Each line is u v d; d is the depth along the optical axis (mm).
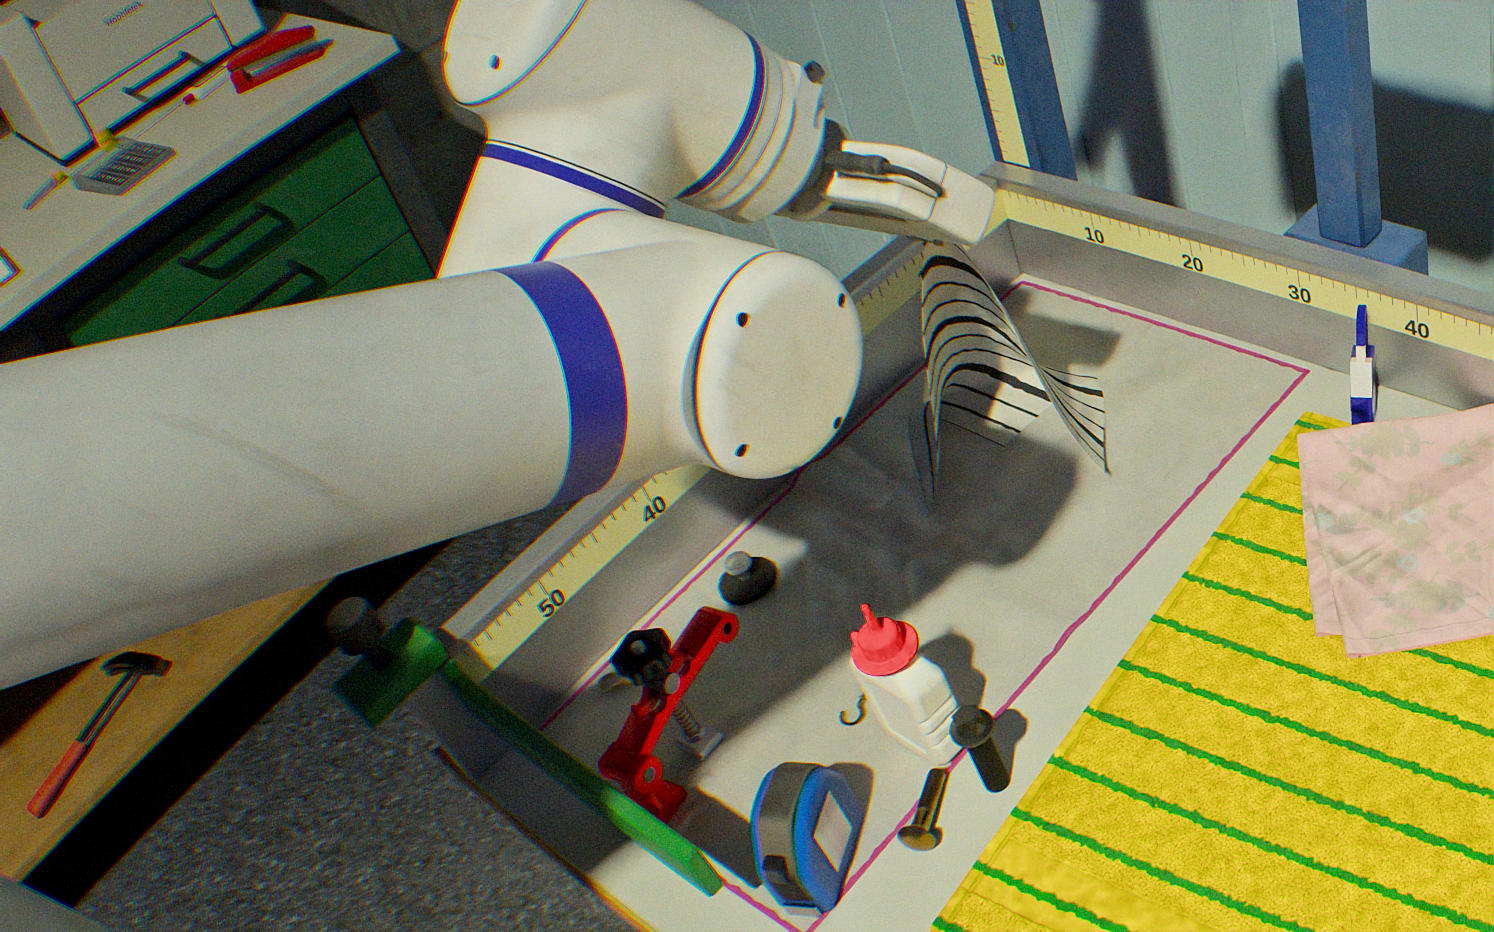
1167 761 839
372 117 1666
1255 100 1609
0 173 1529
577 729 877
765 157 695
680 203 2480
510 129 591
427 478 428
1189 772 833
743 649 921
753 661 913
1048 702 880
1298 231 1055
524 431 462
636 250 539
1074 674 895
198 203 1473
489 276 473
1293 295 1057
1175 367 1106
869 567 970
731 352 536
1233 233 1058
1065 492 1013
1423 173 1567
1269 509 985
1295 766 833
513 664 853
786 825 739
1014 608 932
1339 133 967
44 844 1536
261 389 372
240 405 364
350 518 404
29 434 304
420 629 783
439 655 781
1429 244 1635
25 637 306
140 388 339
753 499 1013
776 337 557
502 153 595
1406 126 1533
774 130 693
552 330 474
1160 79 1660
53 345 1601
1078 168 1843
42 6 1450
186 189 1417
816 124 721
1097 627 922
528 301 472
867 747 859
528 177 593
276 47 1552
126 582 332
